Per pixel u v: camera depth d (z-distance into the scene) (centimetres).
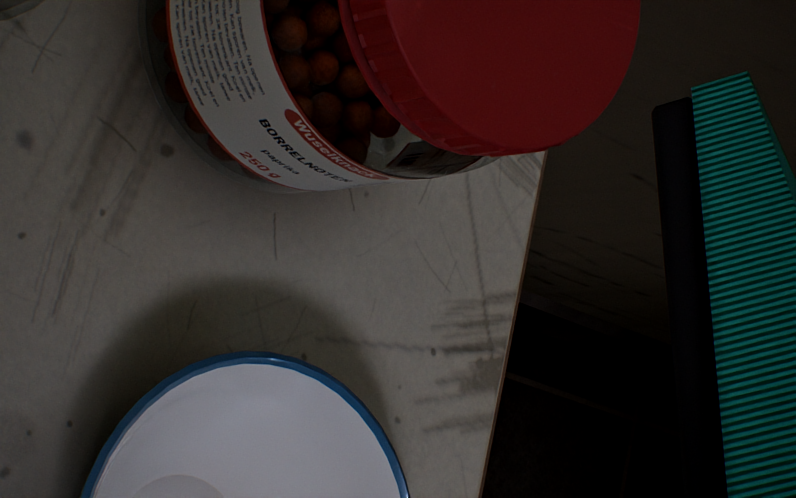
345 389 63.1
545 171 130.5
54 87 63.0
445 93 56.8
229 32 60.5
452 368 71.6
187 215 65.6
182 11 62.2
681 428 8.4
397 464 64.1
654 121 9.5
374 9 56.3
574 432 174.9
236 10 60.1
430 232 71.3
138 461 62.0
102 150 63.9
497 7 58.1
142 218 64.6
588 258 149.8
